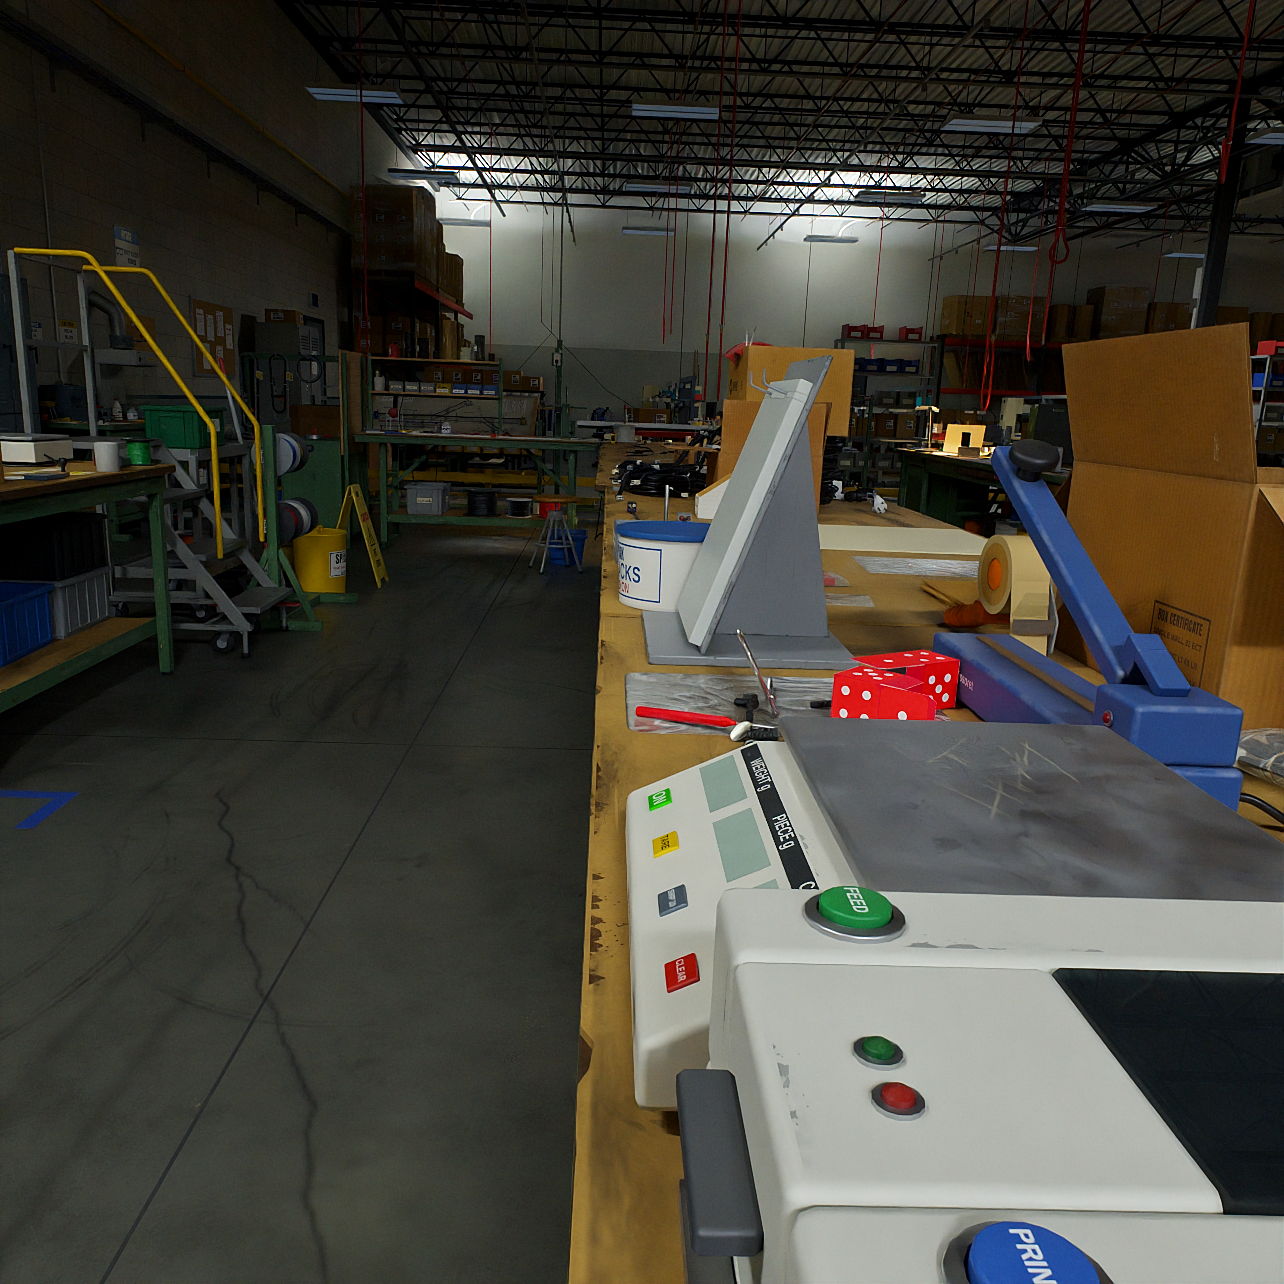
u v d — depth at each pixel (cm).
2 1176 162.6
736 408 295.9
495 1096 184.9
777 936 31.4
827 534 257.9
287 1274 146.5
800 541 135.0
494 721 396.5
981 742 66.0
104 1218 155.2
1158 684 78.1
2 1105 178.3
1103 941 31.9
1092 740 67.3
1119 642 85.9
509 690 438.9
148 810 302.1
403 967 225.0
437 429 991.1
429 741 370.9
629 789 84.8
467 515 825.9
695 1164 25.3
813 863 52.1
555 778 339.7
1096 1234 20.5
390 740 370.3
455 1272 147.9
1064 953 31.1
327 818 301.2
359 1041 199.0
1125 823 53.7
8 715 381.5
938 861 48.3
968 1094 24.5
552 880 268.1
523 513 830.2
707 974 46.5
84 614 408.0
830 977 29.2
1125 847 50.7
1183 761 76.6
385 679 448.1
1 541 385.1
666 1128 45.5
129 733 367.1
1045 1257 19.1
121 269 485.7
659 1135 45.1
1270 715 105.0
